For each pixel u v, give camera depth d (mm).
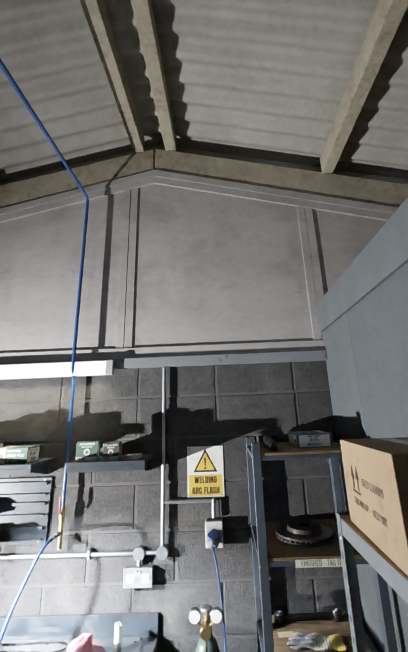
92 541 1771
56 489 1849
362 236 2261
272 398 1960
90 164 2484
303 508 1790
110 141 2522
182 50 1927
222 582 1705
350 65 1838
